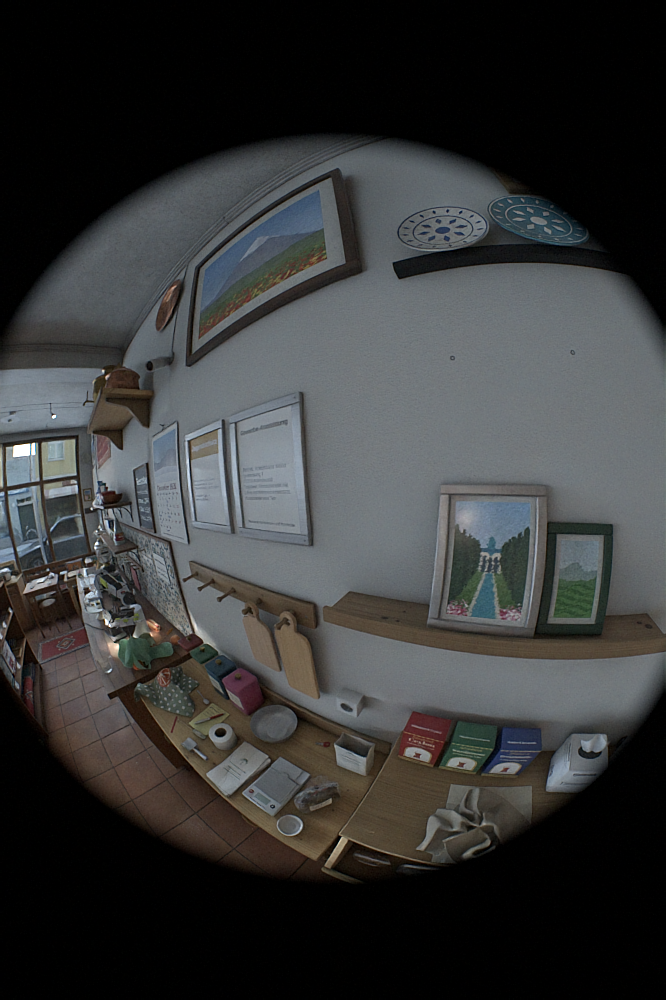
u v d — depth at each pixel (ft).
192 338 2.331
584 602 0.816
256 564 2.273
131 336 3.971
